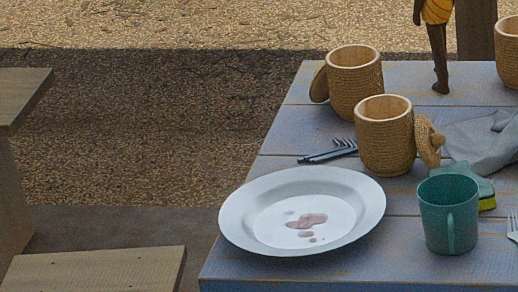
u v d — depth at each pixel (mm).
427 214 1877
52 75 3118
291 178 2065
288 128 2234
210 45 4194
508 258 1898
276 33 4244
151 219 3385
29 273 2428
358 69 2174
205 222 3362
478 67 2383
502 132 2106
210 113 3834
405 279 1869
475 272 1874
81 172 3598
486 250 1917
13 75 3095
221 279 1893
